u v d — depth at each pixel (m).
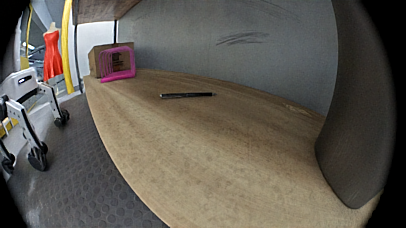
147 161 0.101
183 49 0.580
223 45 0.450
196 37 0.505
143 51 0.795
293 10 0.197
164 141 0.129
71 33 0.575
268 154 0.116
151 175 0.088
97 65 0.488
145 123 0.157
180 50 0.594
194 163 0.105
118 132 0.133
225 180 0.089
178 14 0.492
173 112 0.192
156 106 0.208
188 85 0.353
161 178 0.087
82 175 0.206
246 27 0.354
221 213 0.063
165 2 0.489
